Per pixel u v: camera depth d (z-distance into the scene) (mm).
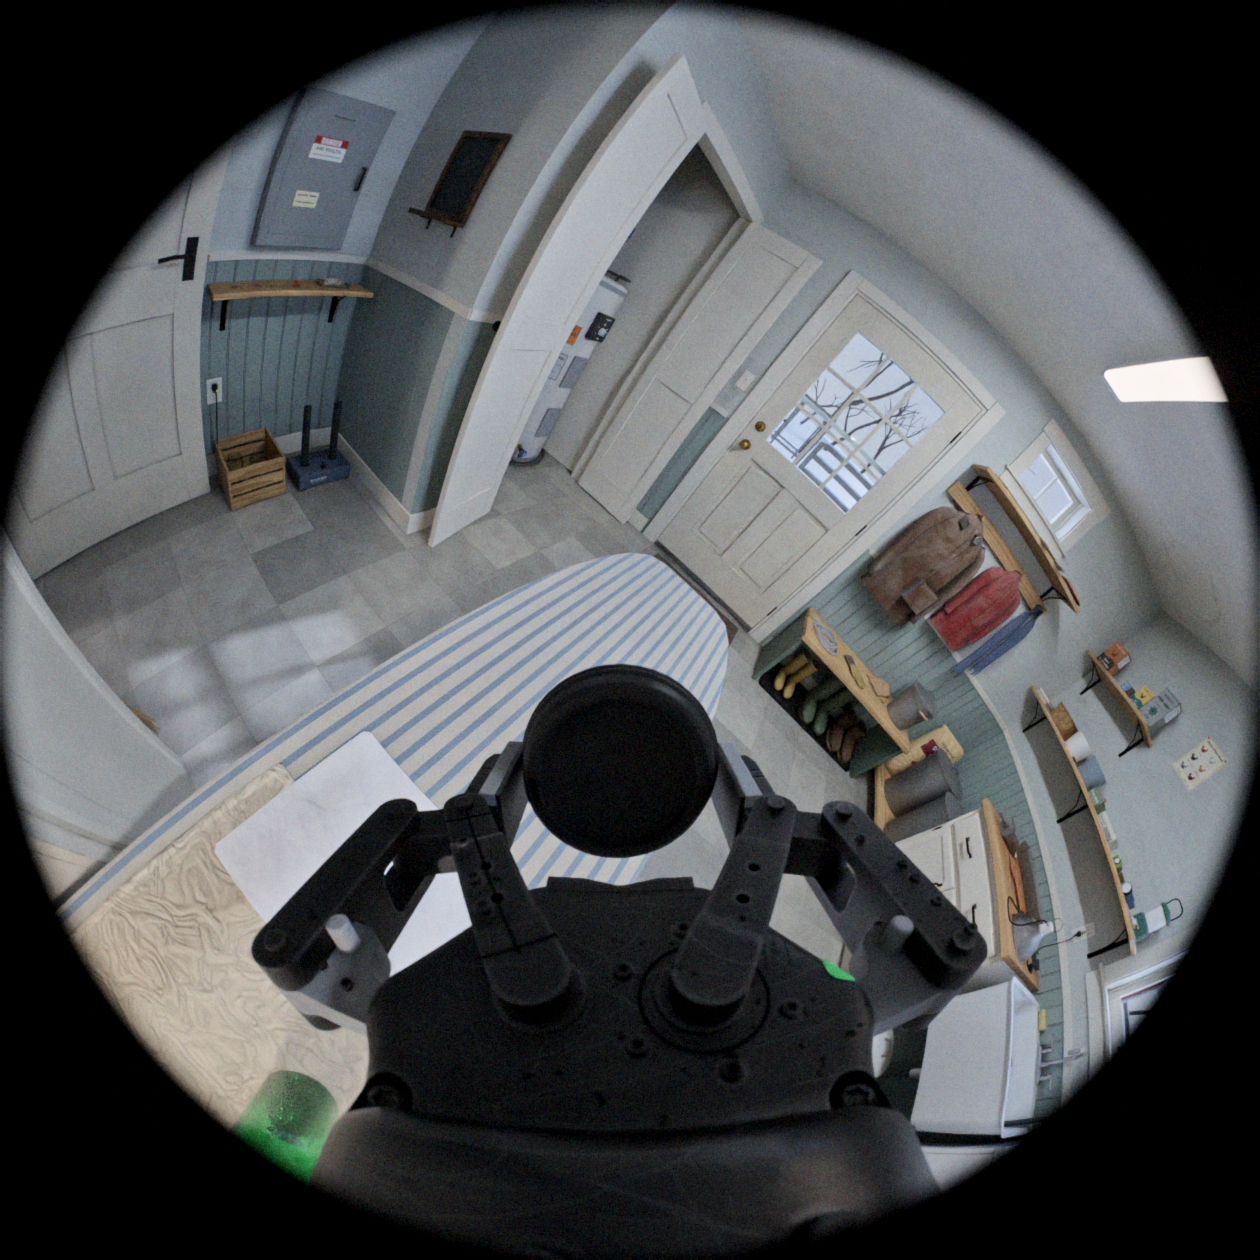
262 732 814
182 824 165
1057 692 1626
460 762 356
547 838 356
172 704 651
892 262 1167
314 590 1154
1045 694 1564
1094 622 1348
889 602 1947
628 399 2147
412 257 883
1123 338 387
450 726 372
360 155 487
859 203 976
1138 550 1027
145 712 576
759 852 71
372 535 1438
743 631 2589
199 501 974
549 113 469
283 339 944
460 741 369
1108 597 1244
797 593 2322
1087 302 429
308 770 265
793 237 1323
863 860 70
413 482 1387
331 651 1084
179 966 98
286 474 1320
